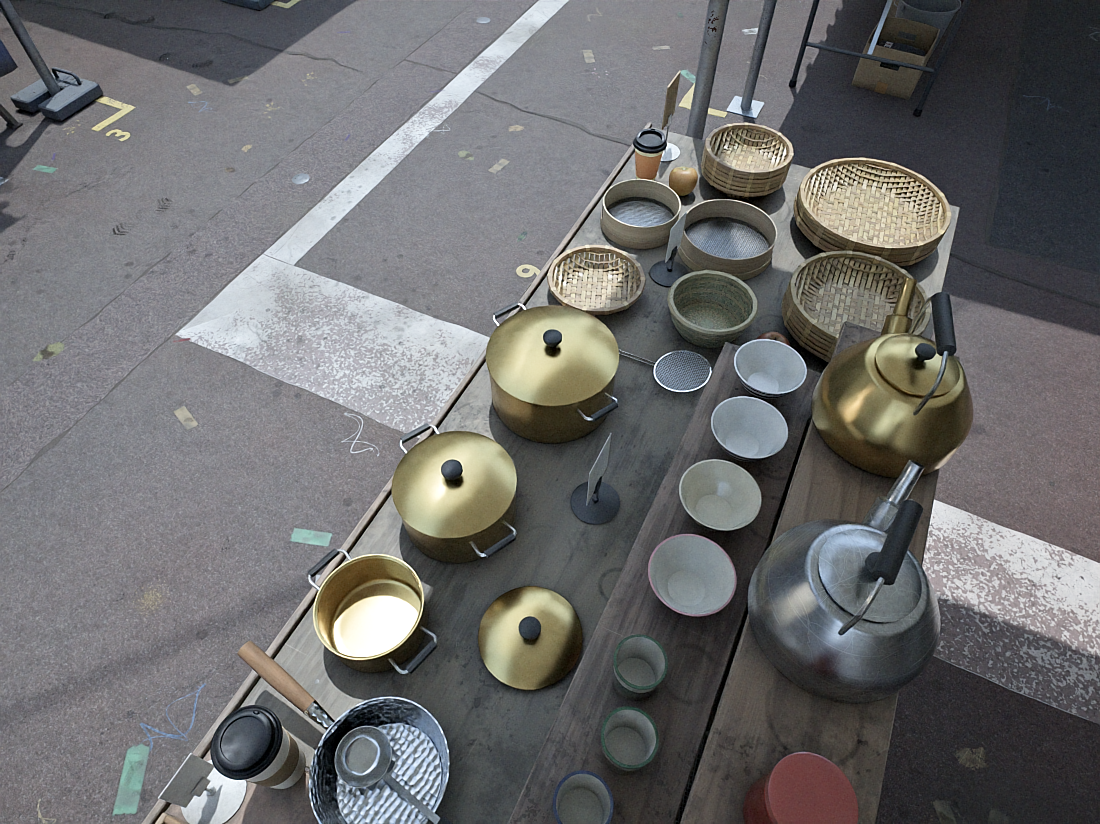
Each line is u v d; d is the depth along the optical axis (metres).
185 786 0.885
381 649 1.071
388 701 0.968
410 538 1.164
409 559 1.162
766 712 0.772
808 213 1.564
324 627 1.053
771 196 1.739
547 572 1.148
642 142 1.679
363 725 0.988
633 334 1.463
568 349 1.242
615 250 1.552
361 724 0.984
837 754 0.747
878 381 0.898
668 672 0.925
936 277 1.565
